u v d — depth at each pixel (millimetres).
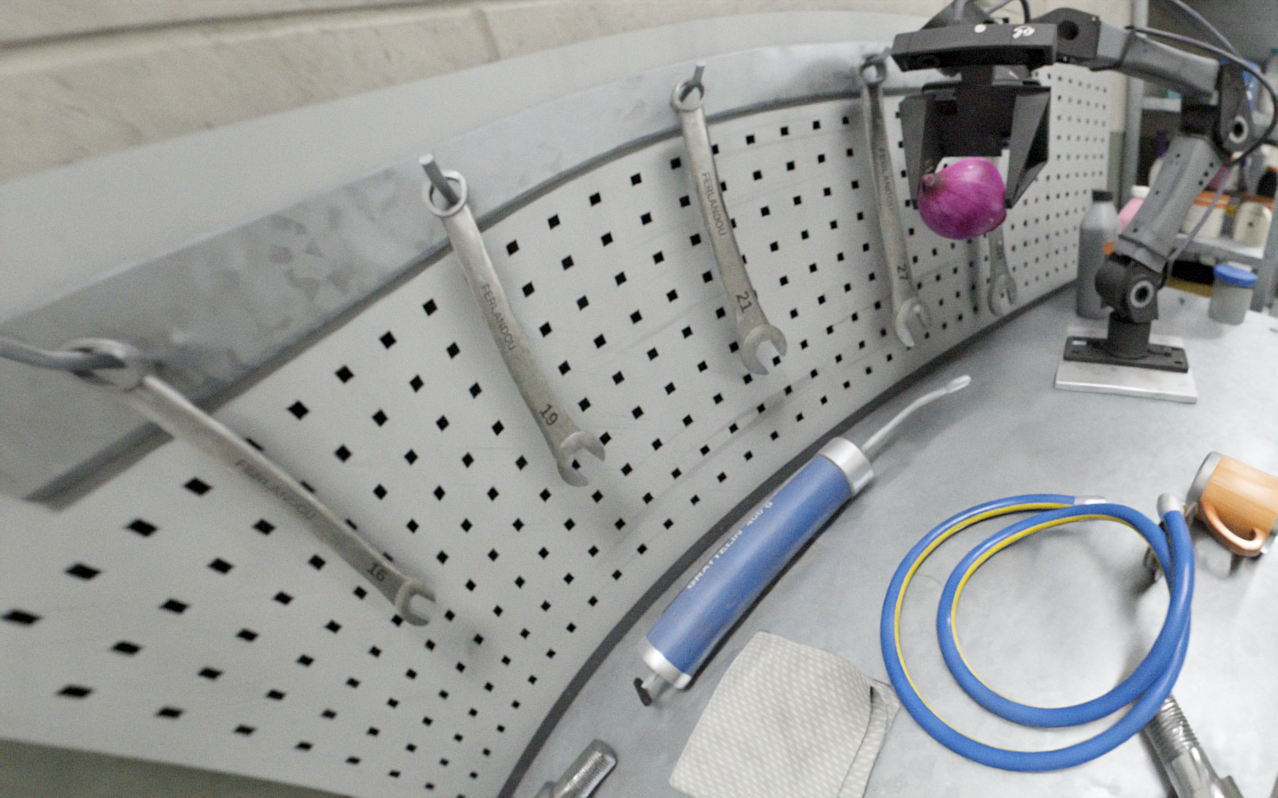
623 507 280
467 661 131
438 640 102
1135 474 464
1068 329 681
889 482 452
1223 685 310
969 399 558
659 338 257
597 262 173
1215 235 935
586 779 191
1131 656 328
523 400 159
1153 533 309
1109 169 799
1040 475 460
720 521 391
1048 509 428
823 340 421
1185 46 763
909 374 572
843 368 464
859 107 292
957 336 624
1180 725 263
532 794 172
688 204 225
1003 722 292
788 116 240
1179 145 404
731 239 246
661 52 101
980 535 405
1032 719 278
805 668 281
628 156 143
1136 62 281
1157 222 450
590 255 164
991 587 368
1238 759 272
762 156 247
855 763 258
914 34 176
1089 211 609
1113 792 260
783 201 294
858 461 407
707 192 205
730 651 314
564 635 238
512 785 162
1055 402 554
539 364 163
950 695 304
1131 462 477
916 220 446
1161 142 807
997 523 415
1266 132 320
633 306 221
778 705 266
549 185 99
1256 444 508
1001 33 179
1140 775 268
